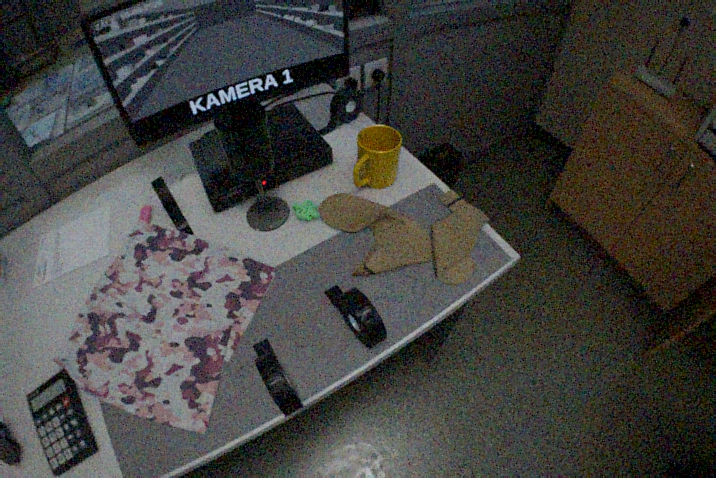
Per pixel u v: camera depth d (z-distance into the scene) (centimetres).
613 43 125.6
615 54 127.7
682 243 100.0
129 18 40.1
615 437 97.6
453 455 101.0
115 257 60.0
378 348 50.3
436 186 69.1
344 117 79.7
